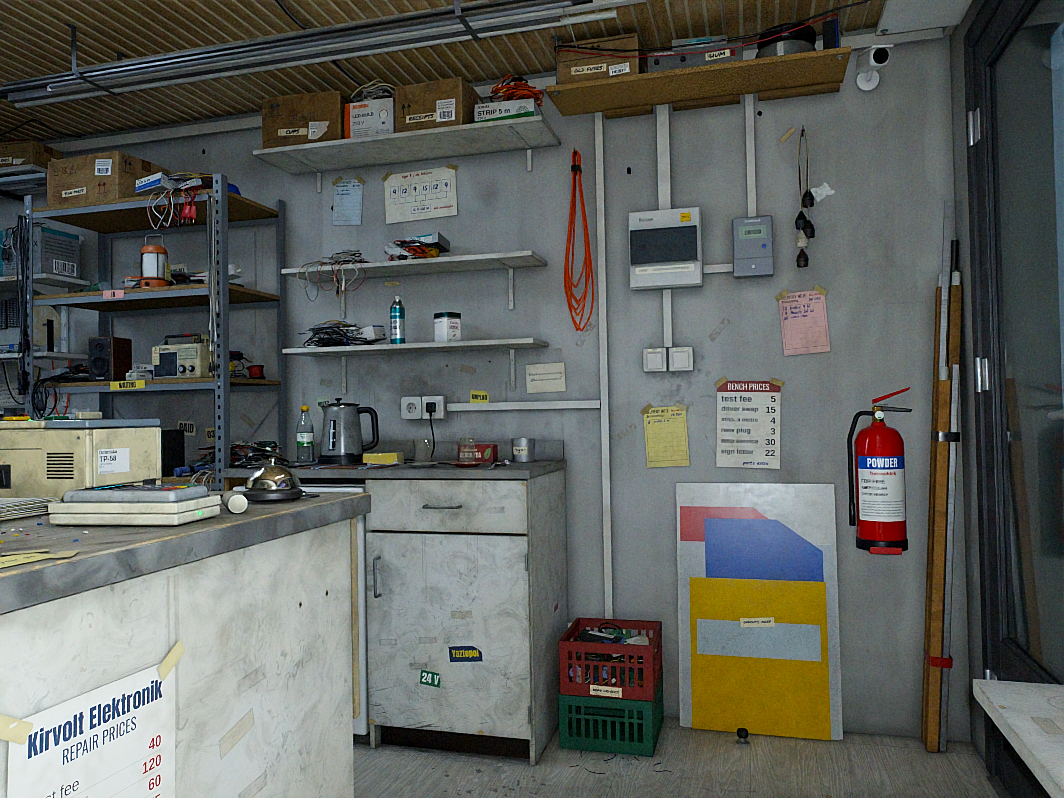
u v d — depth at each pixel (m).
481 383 2.989
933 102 2.588
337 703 1.248
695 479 2.772
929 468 2.574
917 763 2.385
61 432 1.149
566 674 2.536
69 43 2.641
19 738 0.708
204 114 3.282
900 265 2.607
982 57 2.239
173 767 0.894
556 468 2.738
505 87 2.751
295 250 3.210
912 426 2.589
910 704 2.578
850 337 2.644
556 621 2.711
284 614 1.114
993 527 2.244
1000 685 1.287
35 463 1.161
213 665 0.967
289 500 1.202
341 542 1.272
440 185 3.043
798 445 2.683
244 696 1.024
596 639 2.629
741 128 2.749
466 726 2.459
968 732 2.532
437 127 2.794
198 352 2.940
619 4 2.213
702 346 2.773
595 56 2.631
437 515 2.496
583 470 2.879
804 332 2.680
